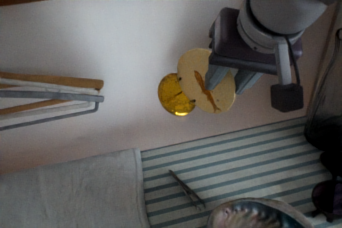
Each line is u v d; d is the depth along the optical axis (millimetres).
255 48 382
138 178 593
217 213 495
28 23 643
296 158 622
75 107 639
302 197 560
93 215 542
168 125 885
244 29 379
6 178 593
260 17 348
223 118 922
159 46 743
